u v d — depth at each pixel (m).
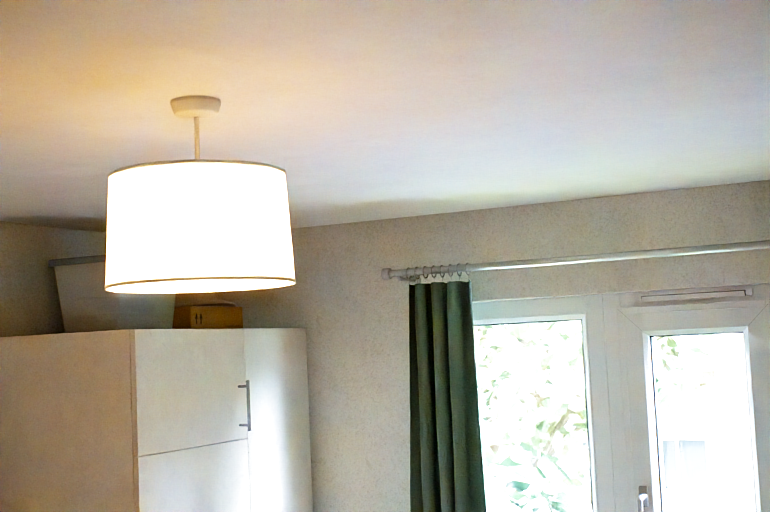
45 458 3.352
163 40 1.641
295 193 3.281
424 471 3.714
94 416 3.279
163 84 1.904
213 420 3.552
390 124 2.332
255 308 4.255
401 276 3.990
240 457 3.674
